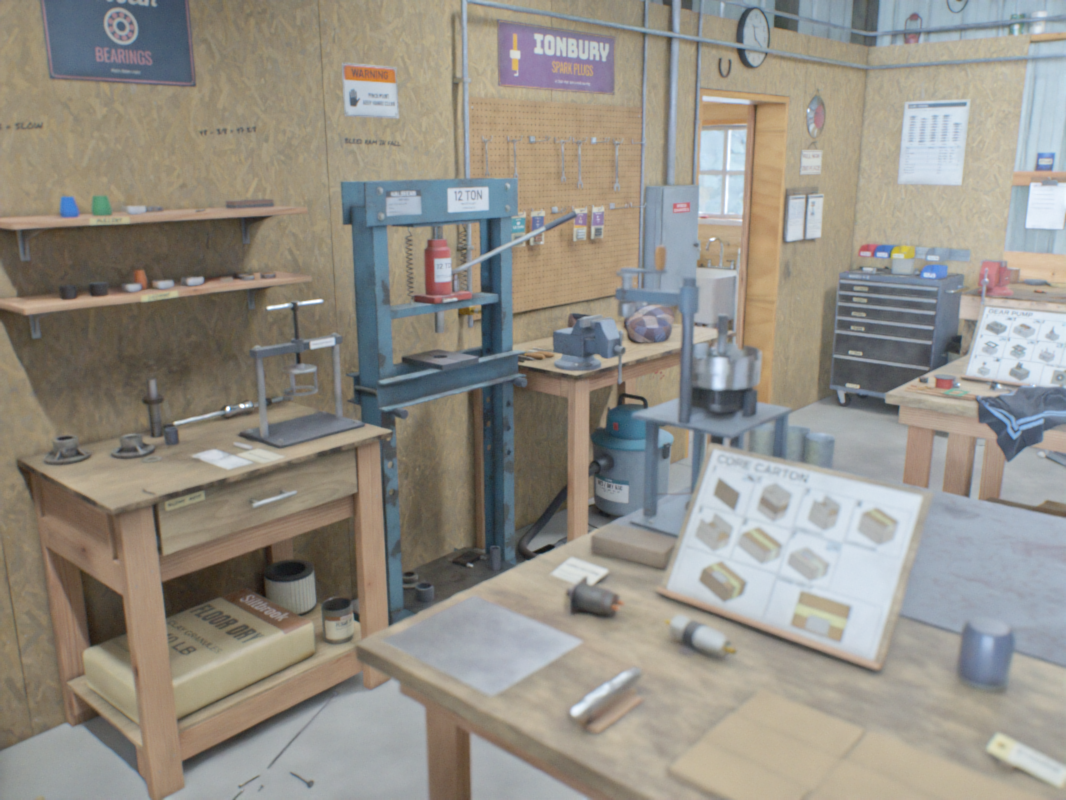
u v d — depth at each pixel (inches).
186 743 104.36
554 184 165.09
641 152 183.45
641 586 75.31
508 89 153.97
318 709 118.12
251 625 115.87
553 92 162.20
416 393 128.80
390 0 133.52
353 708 118.30
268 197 124.18
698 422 82.84
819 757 53.25
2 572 106.71
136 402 115.26
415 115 140.38
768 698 59.09
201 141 115.92
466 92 144.00
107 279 110.09
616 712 57.79
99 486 96.72
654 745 54.90
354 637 123.19
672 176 190.14
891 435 233.16
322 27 126.00
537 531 169.24
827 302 259.69
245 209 114.88
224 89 117.04
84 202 106.68
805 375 256.92
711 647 63.72
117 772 106.11
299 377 132.64
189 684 104.97
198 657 108.46
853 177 258.82
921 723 56.89
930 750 54.29
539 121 159.53
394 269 142.30
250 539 106.21
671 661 64.06
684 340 80.67
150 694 98.33
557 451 179.88
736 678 61.93
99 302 101.24
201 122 115.51
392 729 113.90
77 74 103.76
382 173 137.58
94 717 116.42
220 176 118.58
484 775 105.31
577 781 58.07
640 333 165.87
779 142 226.77
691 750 53.95
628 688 59.09
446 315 152.01
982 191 240.21
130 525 93.54
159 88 110.92
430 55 140.60
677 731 56.23
